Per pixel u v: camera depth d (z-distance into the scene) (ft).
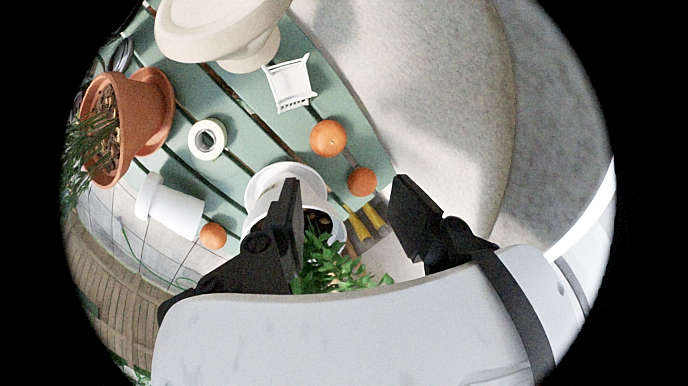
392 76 0.454
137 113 0.233
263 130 0.706
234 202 0.873
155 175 0.475
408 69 0.365
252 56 0.336
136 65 0.211
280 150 0.783
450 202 0.745
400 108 0.579
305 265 0.549
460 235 0.170
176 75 0.389
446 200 0.778
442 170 0.626
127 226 2.208
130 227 2.277
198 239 3.398
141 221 2.422
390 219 0.331
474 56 0.169
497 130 0.244
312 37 0.609
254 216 0.505
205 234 0.749
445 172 0.612
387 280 0.377
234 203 0.868
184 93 0.457
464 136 0.370
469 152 0.393
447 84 0.292
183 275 3.819
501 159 0.281
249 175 0.795
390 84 0.503
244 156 0.733
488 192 0.406
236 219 0.898
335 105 0.747
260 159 0.771
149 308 2.572
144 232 2.581
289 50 0.537
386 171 1.071
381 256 3.775
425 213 0.210
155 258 3.081
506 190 0.199
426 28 0.201
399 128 0.721
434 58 0.259
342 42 0.488
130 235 2.350
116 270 1.932
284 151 0.796
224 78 0.507
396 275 3.297
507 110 0.186
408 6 0.175
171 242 3.103
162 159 0.550
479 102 0.244
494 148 0.286
